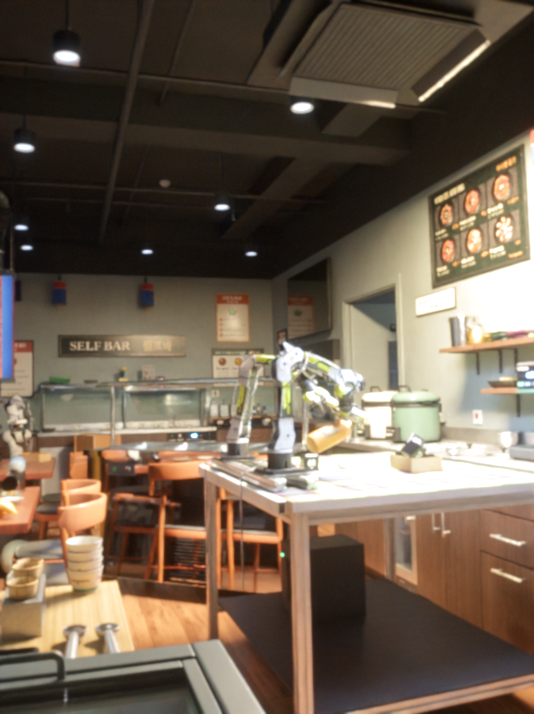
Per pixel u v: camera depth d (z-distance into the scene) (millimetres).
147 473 3958
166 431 7103
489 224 3986
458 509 2195
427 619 2821
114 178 5199
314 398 2612
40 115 4120
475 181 4119
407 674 2270
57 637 1185
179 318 7977
